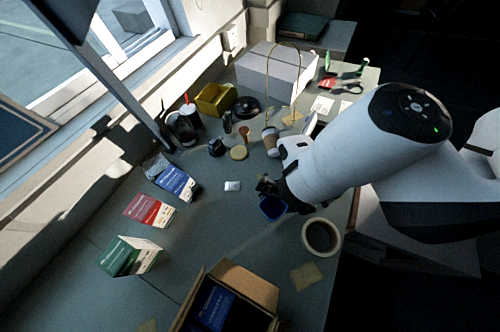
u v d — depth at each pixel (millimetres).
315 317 386
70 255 487
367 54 2228
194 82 759
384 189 212
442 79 1898
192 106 633
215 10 722
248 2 882
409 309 973
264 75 690
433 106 141
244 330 361
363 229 622
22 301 439
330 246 442
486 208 155
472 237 162
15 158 157
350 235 700
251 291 317
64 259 483
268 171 578
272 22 932
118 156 546
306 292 409
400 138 132
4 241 382
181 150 643
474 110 1651
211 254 464
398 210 197
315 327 378
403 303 988
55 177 431
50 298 439
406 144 132
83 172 474
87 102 495
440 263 557
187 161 621
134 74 563
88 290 442
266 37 987
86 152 466
